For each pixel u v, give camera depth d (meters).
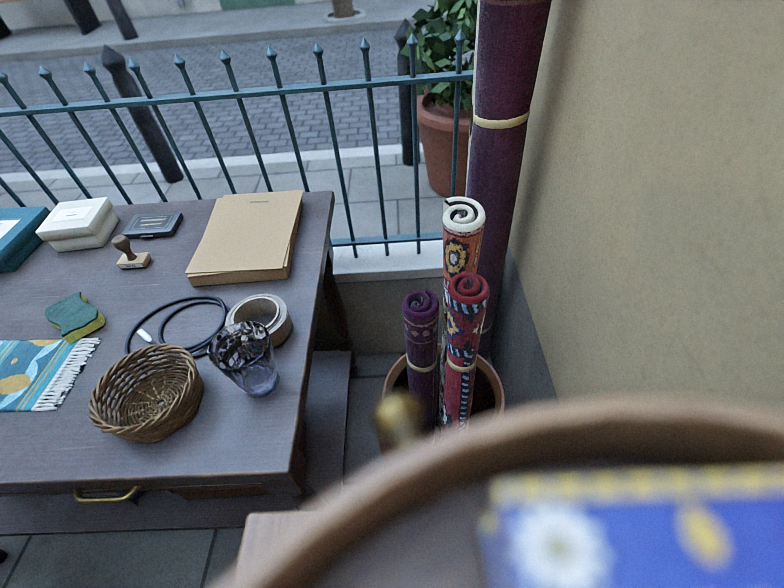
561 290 0.816
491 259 1.052
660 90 0.471
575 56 0.690
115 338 0.756
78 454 0.607
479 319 0.676
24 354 0.742
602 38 0.596
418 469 0.126
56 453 0.610
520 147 0.846
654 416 0.131
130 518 1.110
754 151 0.350
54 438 0.627
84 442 0.619
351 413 1.481
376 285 1.347
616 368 0.611
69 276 0.886
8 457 0.611
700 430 0.134
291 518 0.425
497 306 1.429
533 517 0.100
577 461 0.152
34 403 0.668
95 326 0.767
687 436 0.137
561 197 0.788
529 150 0.969
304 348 0.710
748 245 0.362
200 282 0.827
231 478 0.579
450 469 0.135
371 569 0.135
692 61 0.417
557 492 0.103
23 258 0.931
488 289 0.651
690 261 0.437
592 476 0.150
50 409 0.659
